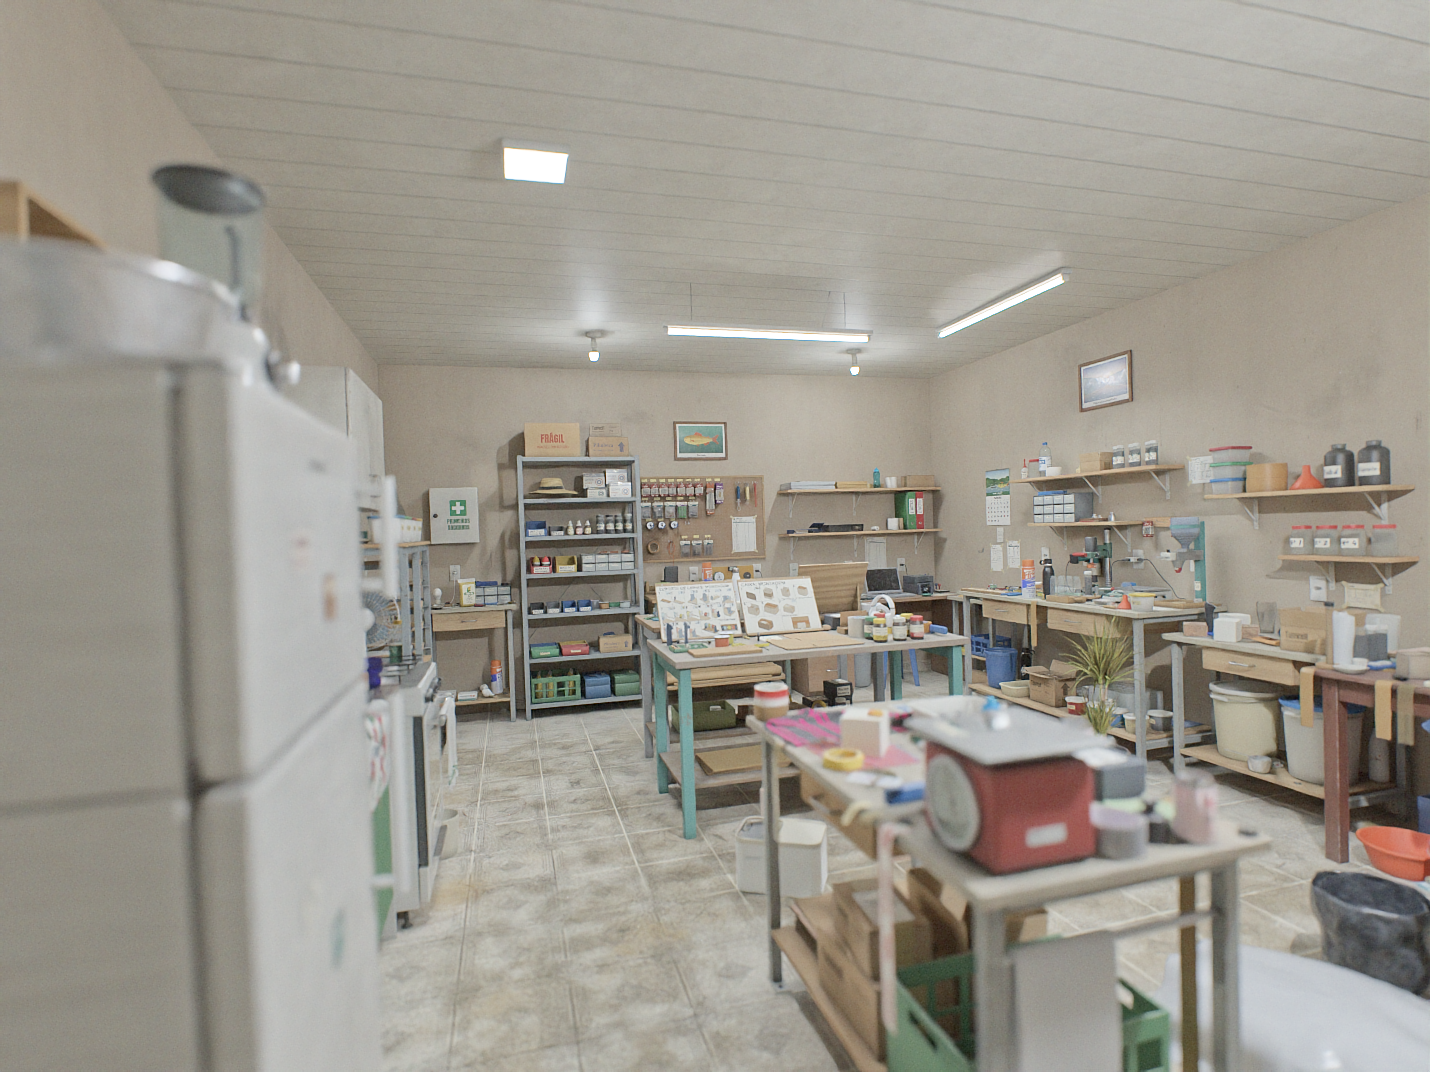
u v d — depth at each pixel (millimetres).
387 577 1273
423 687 2646
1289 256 3662
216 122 2297
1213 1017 1346
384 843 2400
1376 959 2013
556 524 5935
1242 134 2575
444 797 3917
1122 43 2057
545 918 2650
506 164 2564
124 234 1868
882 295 4299
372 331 4691
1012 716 1396
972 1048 1654
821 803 1817
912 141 2562
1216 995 1339
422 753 2615
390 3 1812
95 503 700
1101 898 2657
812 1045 1956
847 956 1789
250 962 736
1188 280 4189
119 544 706
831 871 2940
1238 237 3549
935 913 1872
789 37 1992
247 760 737
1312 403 3583
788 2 1857
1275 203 3165
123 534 706
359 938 1171
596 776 4179
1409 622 3220
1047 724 1334
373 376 5389
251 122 2305
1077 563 4842
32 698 687
